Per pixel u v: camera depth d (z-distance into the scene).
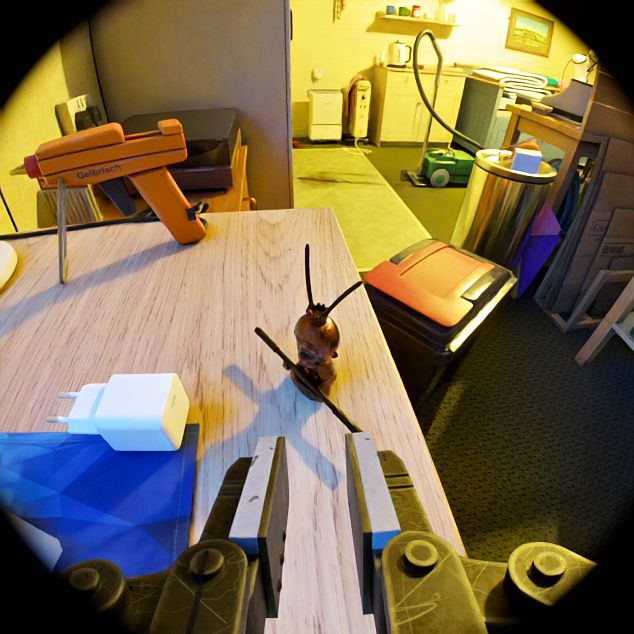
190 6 0.846
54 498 0.167
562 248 1.294
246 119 1.101
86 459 0.187
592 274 1.288
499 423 1.016
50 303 0.299
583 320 1.380
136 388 0.185
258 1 0.868
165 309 0.296
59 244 0.295
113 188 0.308
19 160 0.599
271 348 0.242
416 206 2.224
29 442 0.191
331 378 0.220
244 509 0.060
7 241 0.392
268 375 0.244
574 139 1.093
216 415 0.218
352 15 2.796
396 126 3.161
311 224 0.425
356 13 2.787
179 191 0.340
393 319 0.725
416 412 0.883
